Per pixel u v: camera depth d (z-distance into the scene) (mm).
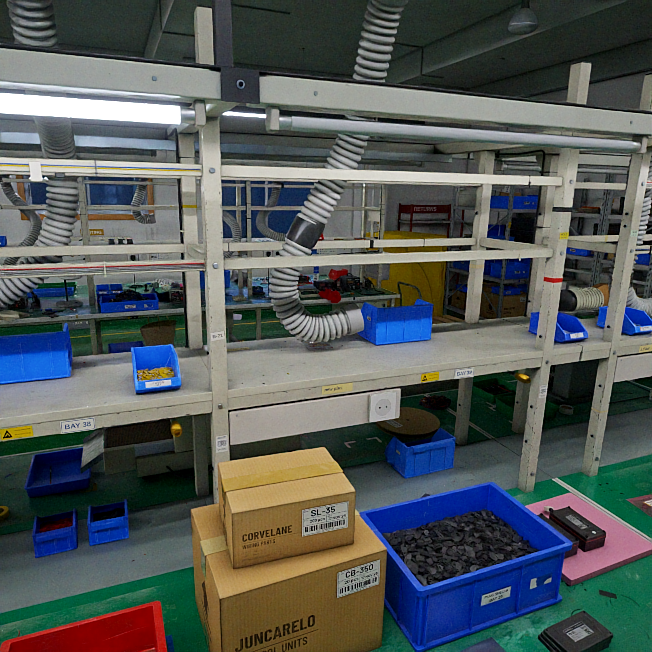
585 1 4026
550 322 1626
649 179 1781
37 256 1389
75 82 770
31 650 1038
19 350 1281
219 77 842
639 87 5844
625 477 1884
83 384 1298
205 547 1088
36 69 748
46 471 1847
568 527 1499
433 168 8504
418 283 6108
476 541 1338
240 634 994
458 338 1771
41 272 1068
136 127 1708
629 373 1828
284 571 1025
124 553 1447
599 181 6413
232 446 1896
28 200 6497
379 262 1360
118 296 4359
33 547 1465
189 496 1719
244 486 1080
